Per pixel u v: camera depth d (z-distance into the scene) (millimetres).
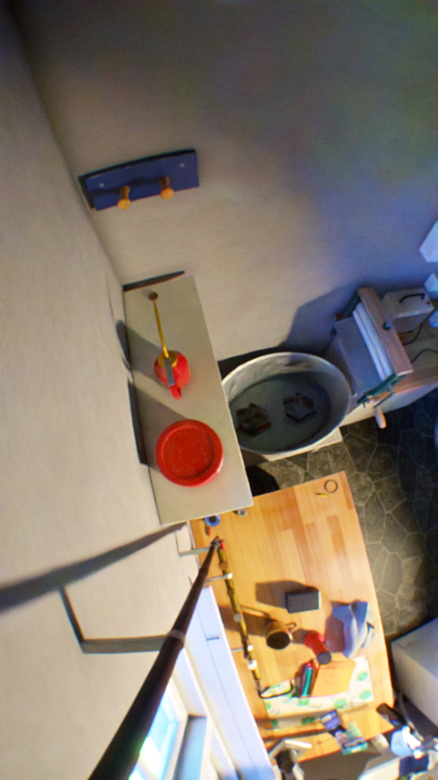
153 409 705
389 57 291
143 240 692
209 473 591
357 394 1408
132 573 383
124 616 304
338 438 1559
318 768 854
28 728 85
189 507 637
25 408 246
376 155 547
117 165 479
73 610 213
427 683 983
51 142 349
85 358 435
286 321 1257
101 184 491
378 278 1077
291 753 635
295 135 490
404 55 278
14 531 182
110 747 66
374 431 1989
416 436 1969
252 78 356
